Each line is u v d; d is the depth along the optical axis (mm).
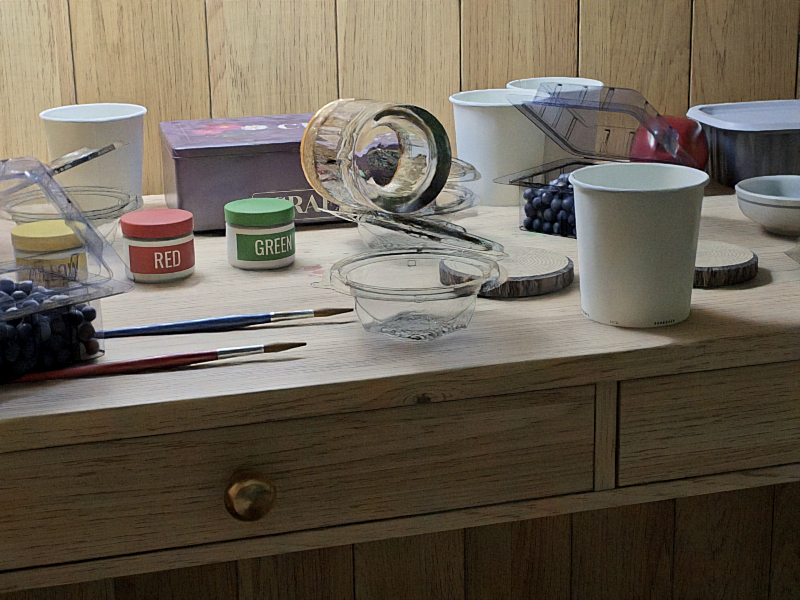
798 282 1131
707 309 1066
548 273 1110
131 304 1107
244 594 1670
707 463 1066
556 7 1591
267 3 1504
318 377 938
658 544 1807
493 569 1751
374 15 1538
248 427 961
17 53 1449
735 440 1068
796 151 1443
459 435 1005
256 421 921
